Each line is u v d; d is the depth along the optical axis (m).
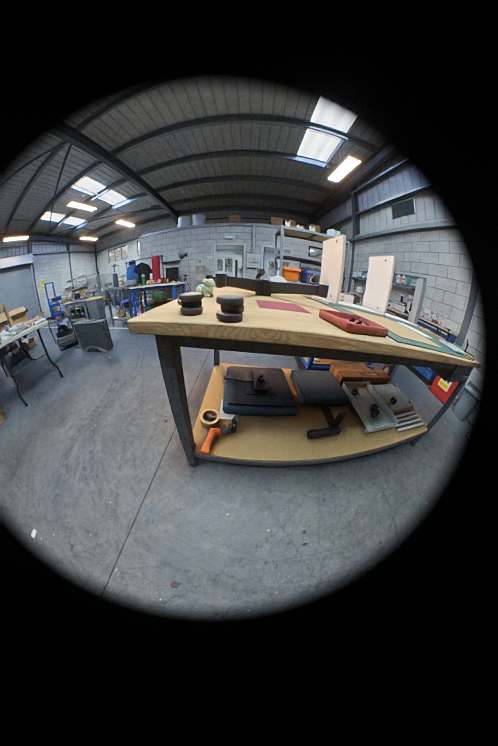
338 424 0.610
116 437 0.802
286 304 0.445
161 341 0.334
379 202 1.168
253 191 4.129
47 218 2.889
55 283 5.571
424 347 0.157
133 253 7.698
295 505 0.430
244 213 5.744
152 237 4.331
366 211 1.806
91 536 0.213
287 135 1.076
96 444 0.716
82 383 1.261
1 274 2.162
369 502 0.267
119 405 1.071
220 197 4.681
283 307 0.391
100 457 0.642
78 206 2.518
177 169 2.850
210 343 0.318
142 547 0.251
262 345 0.296
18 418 0.623
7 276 2.521
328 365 1.293
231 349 0.314
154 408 1.082
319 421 0.682
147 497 0.495
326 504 0.378
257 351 0.304
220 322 0.252
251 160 2.345
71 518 0.246
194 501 0.506
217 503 0.498
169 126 1.034
